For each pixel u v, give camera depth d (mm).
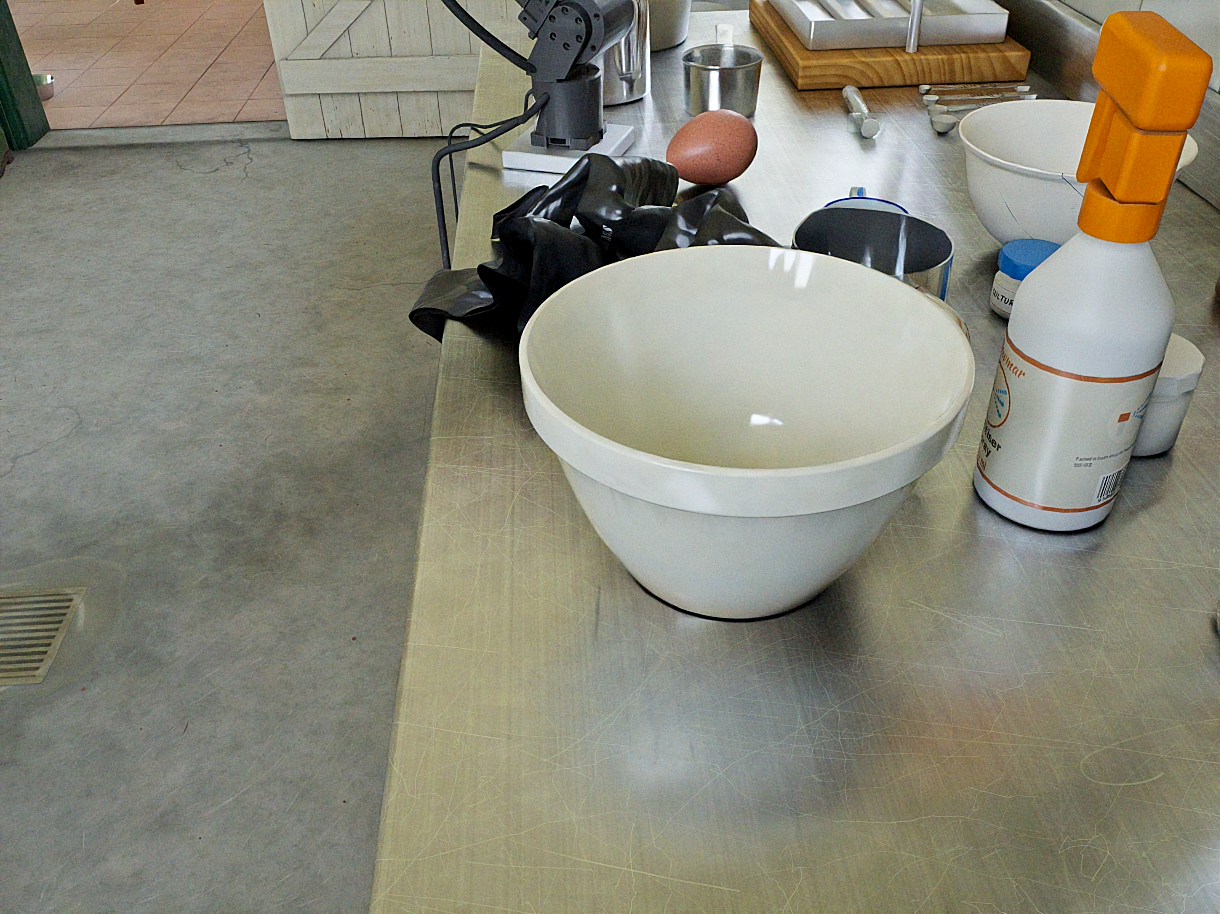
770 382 534
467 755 411
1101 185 442
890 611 470
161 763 1514
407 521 1945
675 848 376
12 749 1541
